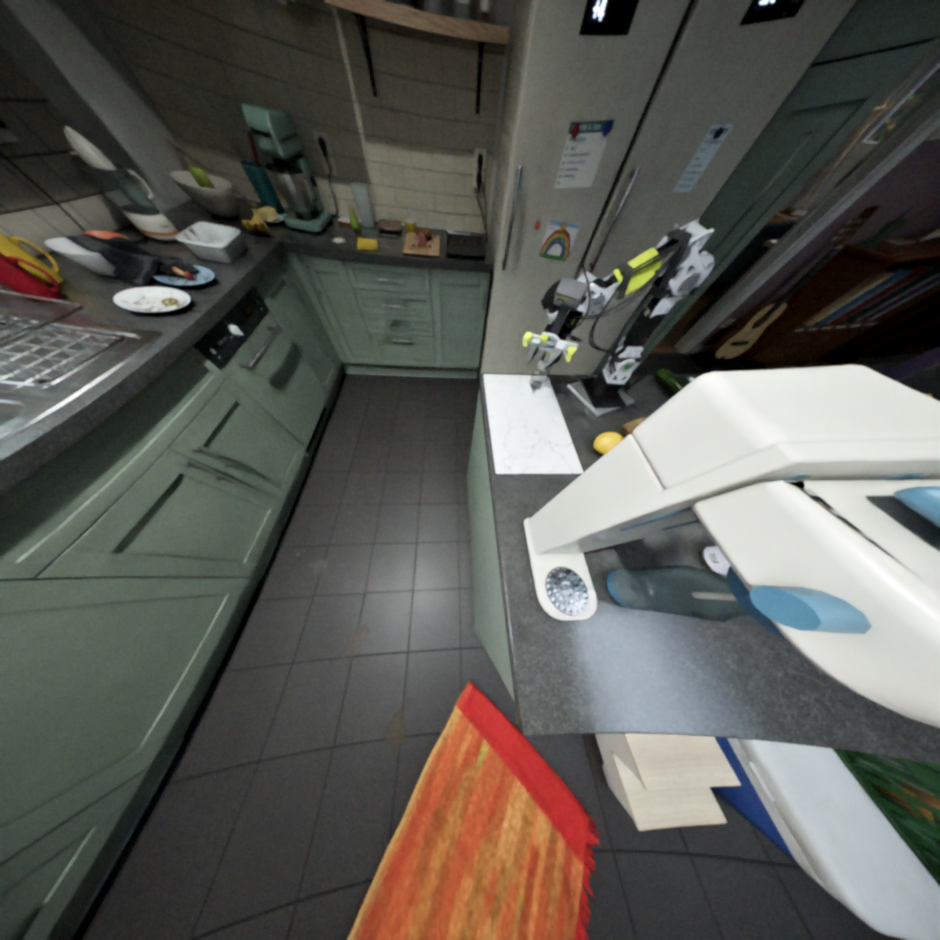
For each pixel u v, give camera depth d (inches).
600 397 32.11
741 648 18.49
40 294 34.34
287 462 54.34
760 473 5.89
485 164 59.13
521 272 58.45
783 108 46.12
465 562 53.83
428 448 71.09
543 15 37.06
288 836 34.90
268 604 47.62
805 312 85.76
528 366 82.18
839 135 49.58
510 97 47.30
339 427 73.34
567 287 19.74
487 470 28.98
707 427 6.89
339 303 65.41
